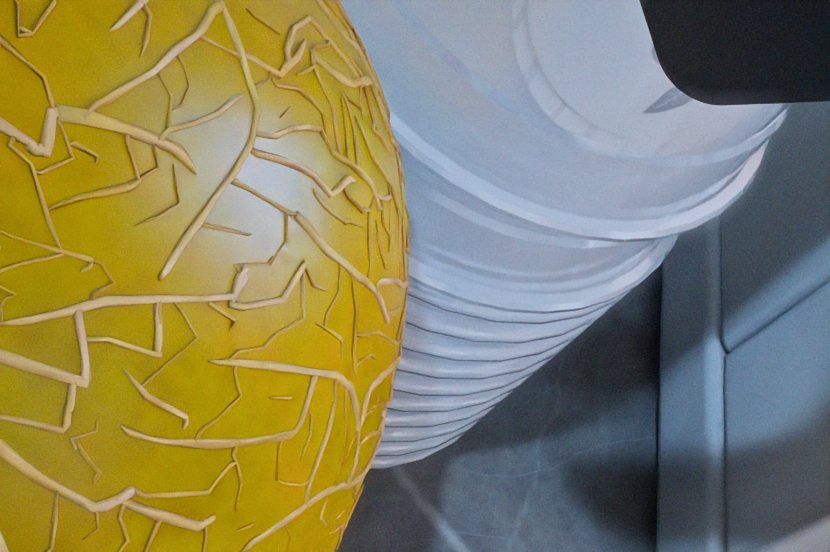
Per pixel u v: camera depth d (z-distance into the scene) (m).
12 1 0.120
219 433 0.137
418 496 0.279
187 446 0.133
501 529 0.284
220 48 0.137
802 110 0.298
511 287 0.221
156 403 0.129
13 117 0.117
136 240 0.125
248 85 0.139
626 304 0.333
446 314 0.225
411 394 0.251
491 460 0.292
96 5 0.126
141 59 0.128
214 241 0.133
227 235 0.134
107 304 0.123
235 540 0.145
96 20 0.125
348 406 0.160
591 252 0.218
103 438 0.125
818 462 0.248
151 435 0.129
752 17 0.109
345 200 0.155
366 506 0.273
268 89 0.142
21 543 0.122
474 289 0.215
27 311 0.118
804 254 0.277
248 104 0.139
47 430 0.121
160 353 0.128
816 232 0.276
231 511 0.142
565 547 0.289
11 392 0.118
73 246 0.120
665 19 0.114
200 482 0.136
